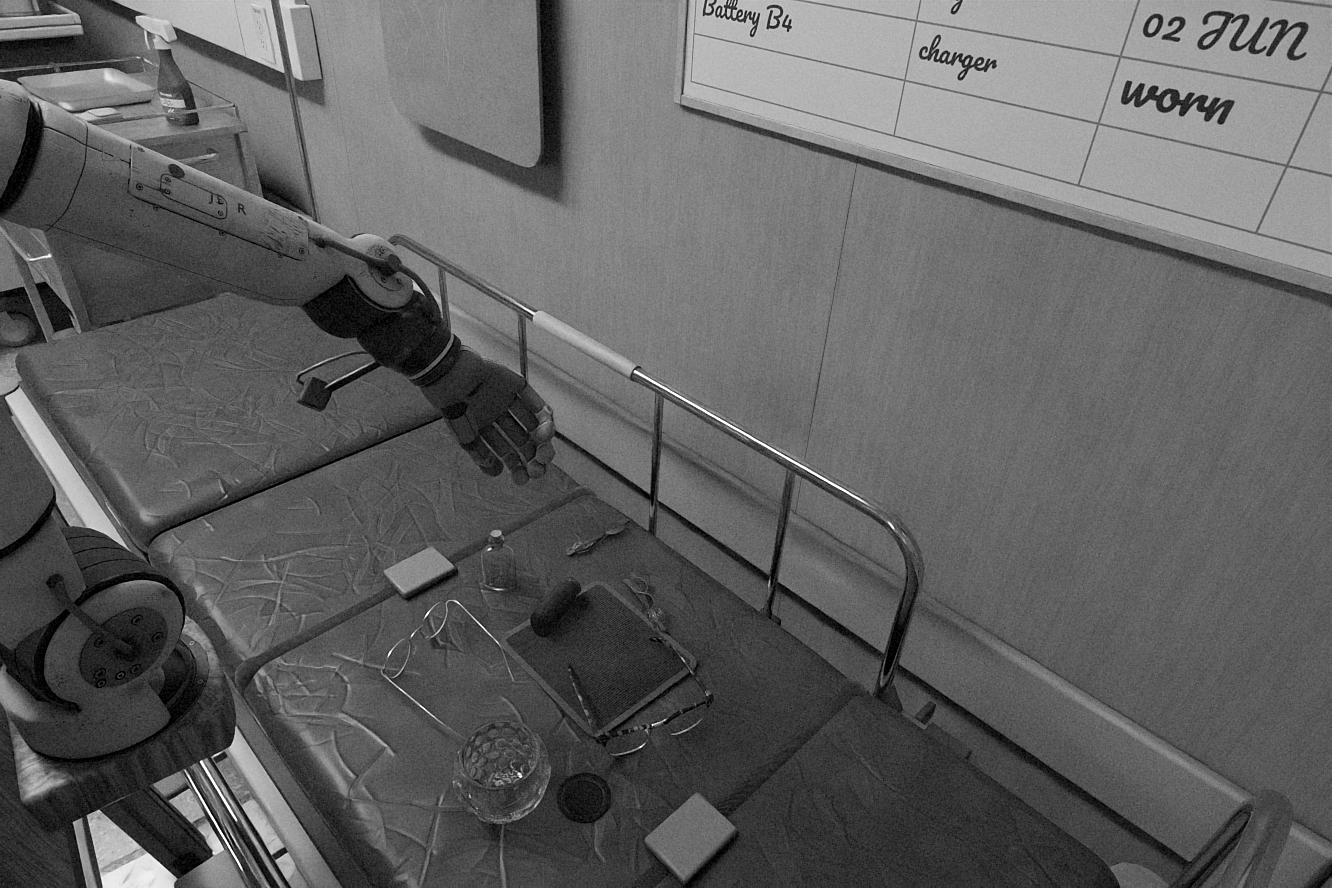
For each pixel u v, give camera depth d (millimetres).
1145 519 928
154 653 719
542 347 1680
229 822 903
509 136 1427
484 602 1127
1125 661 1010
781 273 1169
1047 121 843
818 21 982
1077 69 807
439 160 1698
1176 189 785
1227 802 957
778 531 1168
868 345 1109
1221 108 737
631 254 1382
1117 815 1102
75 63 2264
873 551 1239
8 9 2528
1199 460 864
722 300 1271
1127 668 1012
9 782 685
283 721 966
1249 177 741
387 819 871
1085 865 867
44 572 629
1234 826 712
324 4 1796
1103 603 1002
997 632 1131
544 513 1289
